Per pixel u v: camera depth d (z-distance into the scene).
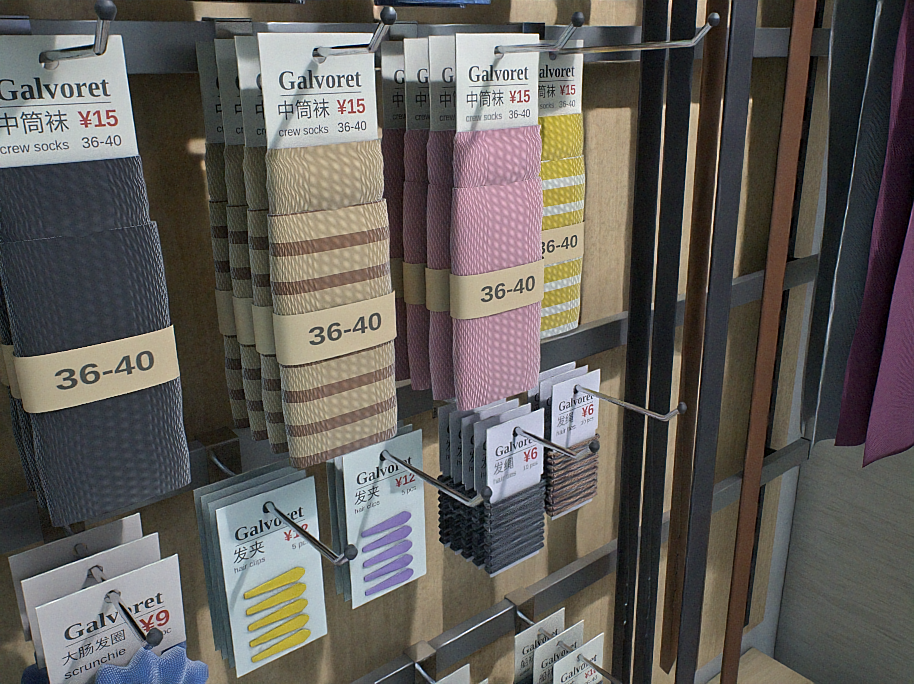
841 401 0.938
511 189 0.548
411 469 0.580
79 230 0.408
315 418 0.491
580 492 0.763
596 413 0.751
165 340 0.449
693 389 0.897
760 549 1.292
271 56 0.428
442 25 0.616
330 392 0.492
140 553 0.491
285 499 0.549
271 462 0.617
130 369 0.438
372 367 0.507
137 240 0.428
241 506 0.528
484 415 0.658
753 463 0.848
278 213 0.449
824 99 1.078
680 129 0.724
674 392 1.027
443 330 0.577
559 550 0.957
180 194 0.573
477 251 0.540
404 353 0.629
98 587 0.444
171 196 0.570
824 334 1.039
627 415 0.832
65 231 0.404
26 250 0.397
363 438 0.521
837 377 0.973
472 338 0.558
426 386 0.619
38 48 0.384
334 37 0.448
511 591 0.866
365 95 0.469
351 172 0.465
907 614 1.254
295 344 0.471
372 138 0.479
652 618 0.906
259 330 0.490
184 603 0.657
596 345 0.827
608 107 0.824
